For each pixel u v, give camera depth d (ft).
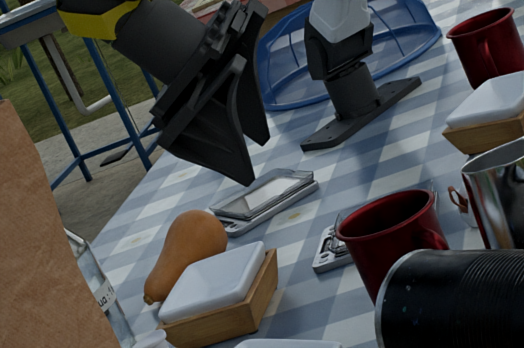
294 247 4.453
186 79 3.232
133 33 3.224
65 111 26.480
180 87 3.250
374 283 3.520
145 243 5.294
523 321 2.587
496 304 2.656
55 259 1.859
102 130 22.635
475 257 2.817
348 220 3.650
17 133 1.820
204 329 3.870
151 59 3.254
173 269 4.480
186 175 6.087
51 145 23.408
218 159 3.362
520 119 4.337
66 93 27.535
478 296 2.705
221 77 3.141
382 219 3.694
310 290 4.006
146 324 4.357
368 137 5.362
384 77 6.242
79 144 22.312
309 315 3.819
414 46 6.340
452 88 5.523
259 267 4.038
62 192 19.216
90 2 3.198
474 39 5.165
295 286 4.094
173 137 3.273
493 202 3.153
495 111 4.390
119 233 5.617
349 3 5.253
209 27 3.286
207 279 4.181
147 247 5.226
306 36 5.556
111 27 3.218
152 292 4.453
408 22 6.347
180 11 3.275
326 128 5.667
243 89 3.479
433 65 6.050
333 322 3.693
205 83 3.504
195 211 4.582
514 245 3.163
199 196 5.628
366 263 3.501
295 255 4.371
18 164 1.820
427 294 2.826
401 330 2.870
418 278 2.878
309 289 4.017
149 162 17.318
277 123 6.292
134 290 4.765
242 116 3.527
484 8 6.738
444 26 6.741
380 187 4.670
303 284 4.081
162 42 3.231
